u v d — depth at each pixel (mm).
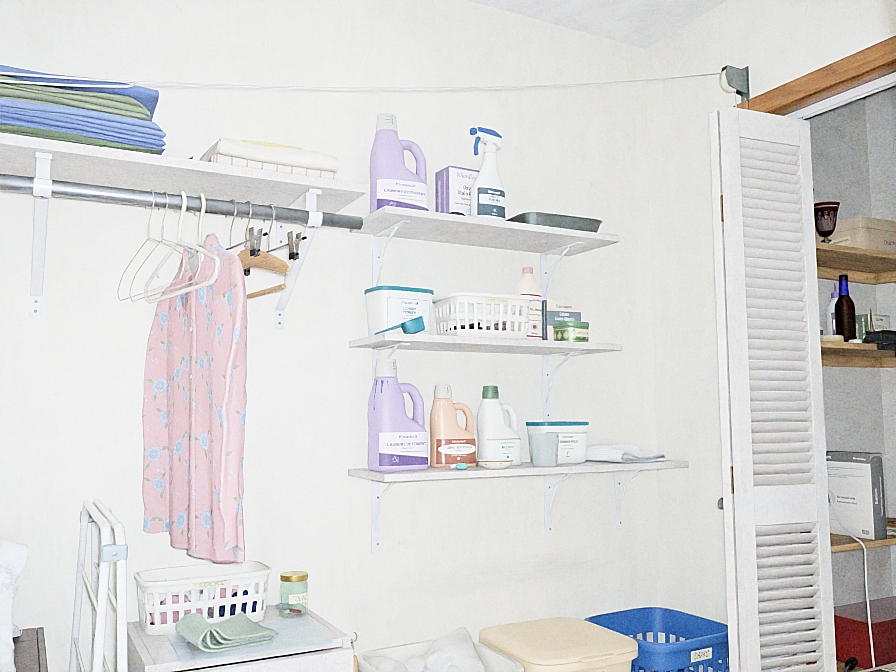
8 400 1759
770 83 2276
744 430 2047
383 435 2000
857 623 2419
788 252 2162
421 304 2076
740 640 2012
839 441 2708
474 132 2150
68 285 1836
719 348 2109
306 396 2079
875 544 2411
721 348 2104
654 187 2683
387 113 2114
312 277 2115
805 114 2211
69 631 1776
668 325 2598
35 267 1723
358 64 2232
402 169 2091
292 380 2065
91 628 1797
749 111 2151
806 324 2167
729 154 2111
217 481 1546
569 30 2602
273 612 1898
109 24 1927
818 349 2168
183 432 1751
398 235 2212
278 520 2017
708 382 2437
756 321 2101
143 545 1863
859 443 2757
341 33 2216
